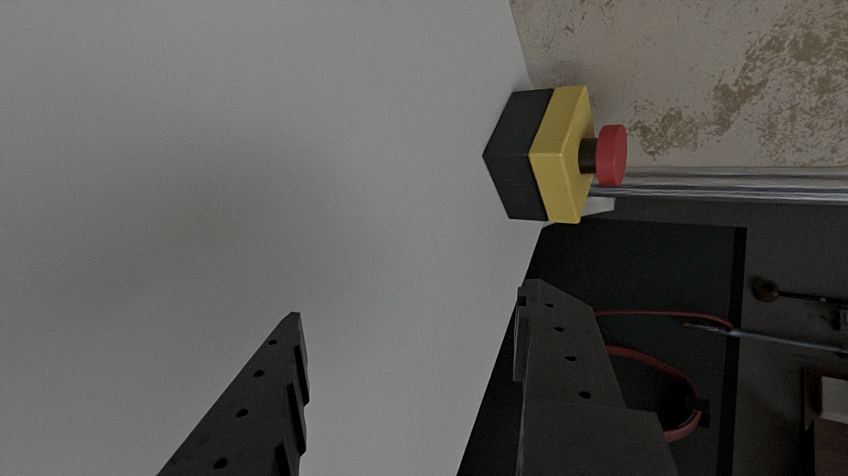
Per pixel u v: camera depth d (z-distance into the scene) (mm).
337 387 199
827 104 287
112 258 121
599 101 349
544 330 93
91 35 113
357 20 191
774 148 324
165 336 135
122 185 122
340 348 199
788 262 1641
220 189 145
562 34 317
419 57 230
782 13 257
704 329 1576
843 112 287
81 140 113
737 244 1755
